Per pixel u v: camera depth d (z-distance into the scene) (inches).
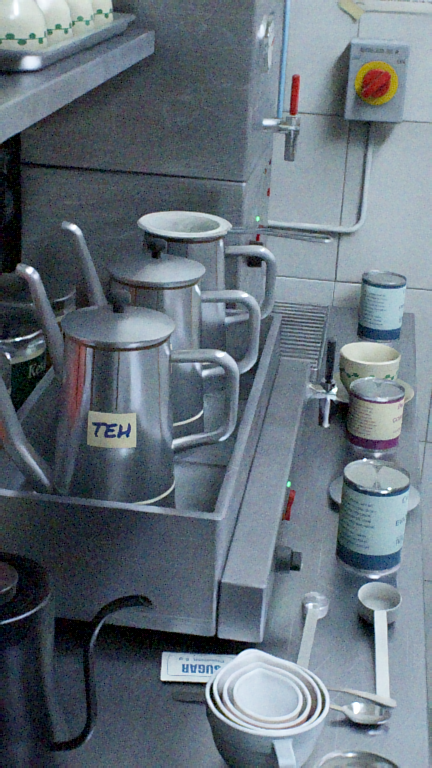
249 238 70.76
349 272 88.18
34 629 36.28
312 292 89.10
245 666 41.78
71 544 45.97
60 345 55.49
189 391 54.96
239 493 50.50
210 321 61.81
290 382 64.78
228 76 64.04
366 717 43.77
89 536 45.73
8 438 48.49
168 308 53.09
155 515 45.03
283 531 56.46
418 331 89.04
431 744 96.16
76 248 61.89
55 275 69.34
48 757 37.95
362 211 86.01
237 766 39.61
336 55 82.91
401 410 65.01
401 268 87.55
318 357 75.47
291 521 57.41
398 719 43.87
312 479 61.70
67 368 46.75
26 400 54.05
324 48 82.86
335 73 83.35
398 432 65.41
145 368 46.04
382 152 84.82
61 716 38.81
